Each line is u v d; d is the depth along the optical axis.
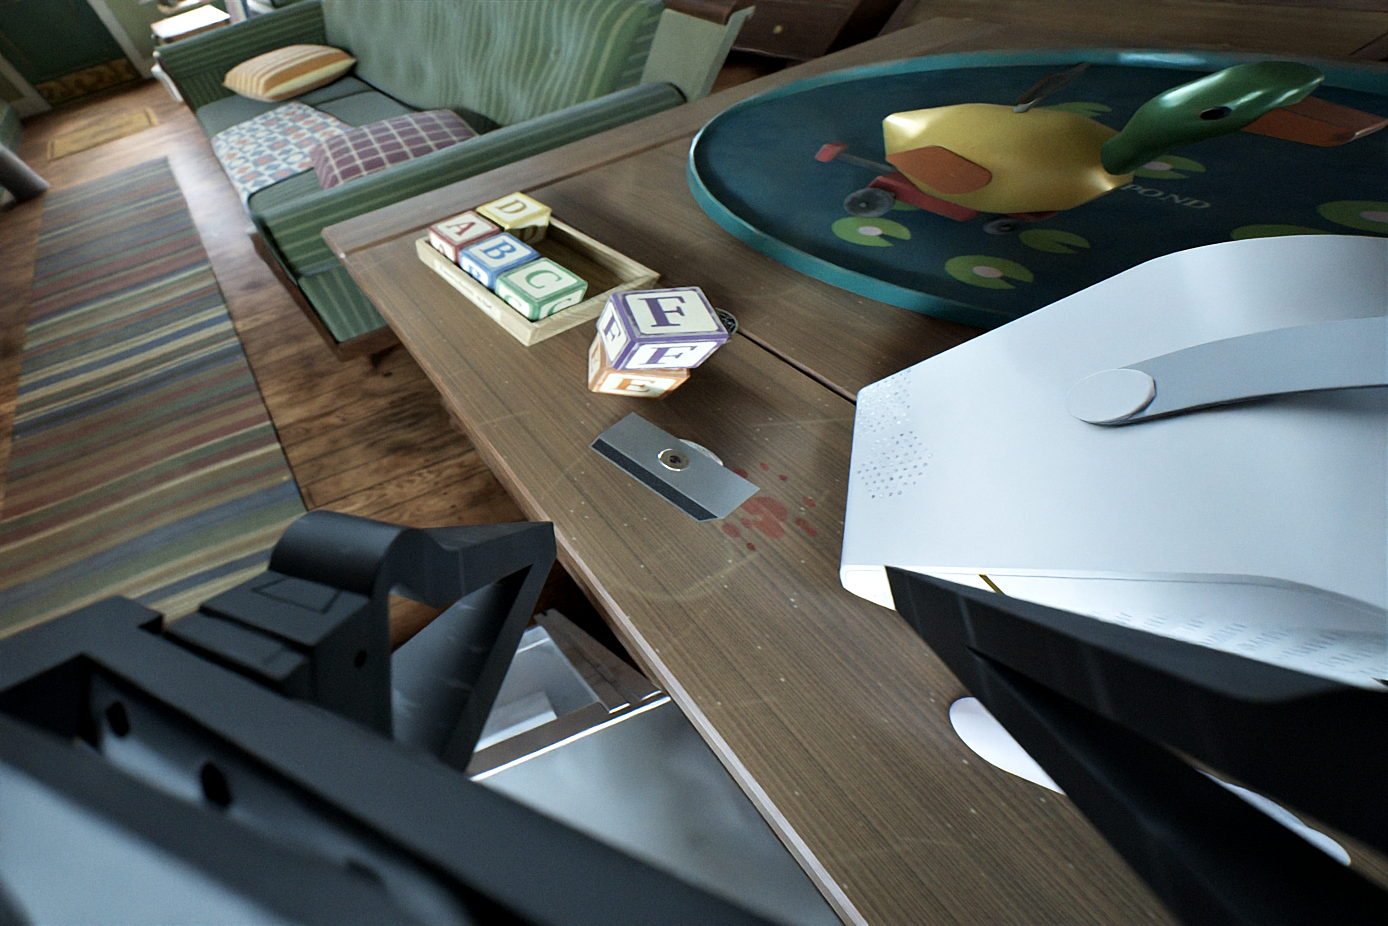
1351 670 0.085
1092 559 0.107
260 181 1.182
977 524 0.137
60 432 1.270
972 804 0.149
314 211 0.643
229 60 1.665
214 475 1.074
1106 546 0.106
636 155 0.438
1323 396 0.090
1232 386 0.097
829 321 0.278
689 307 0.215
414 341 0.335
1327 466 0.085
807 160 0.376
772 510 0.217
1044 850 0.141
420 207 0.453
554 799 0.256
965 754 0.157
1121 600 0.103
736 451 0.238
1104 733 0.053
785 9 1.592
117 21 3.439
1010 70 0.402
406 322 0.350
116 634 0.052
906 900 0.140
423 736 0.065
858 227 0.318
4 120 3.162
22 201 2.515
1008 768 0.147
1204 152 0.301
